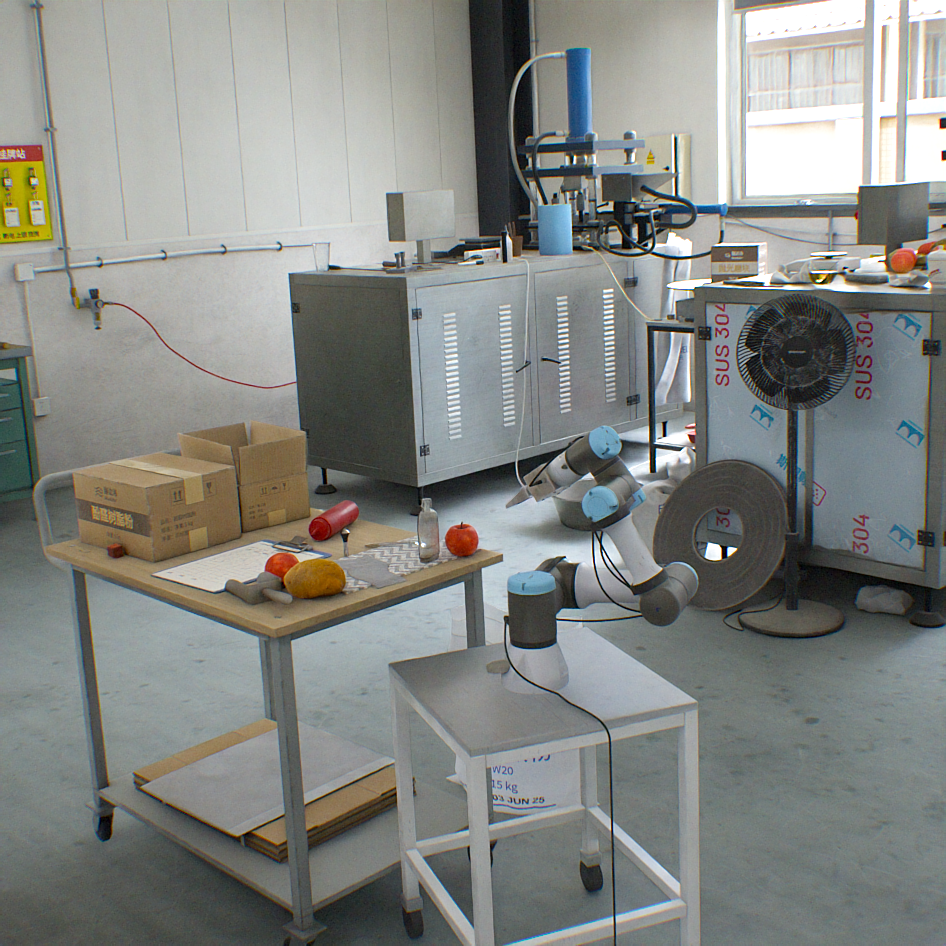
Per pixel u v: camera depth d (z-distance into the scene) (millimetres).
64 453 7090
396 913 2852
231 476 3007
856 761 3452
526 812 3240
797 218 7529
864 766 3422
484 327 6216
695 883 2458
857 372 4365
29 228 6777
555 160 8745
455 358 6110
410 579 2676
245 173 7661
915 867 2930
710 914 2788
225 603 2583
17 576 5491
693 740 2395
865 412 4371
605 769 3478
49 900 2974
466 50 8732
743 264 6246
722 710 3812
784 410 4595
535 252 7072
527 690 2451
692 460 5045
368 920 2830
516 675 2463
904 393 4257
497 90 8650
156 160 7252
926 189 5405
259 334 7870
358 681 4168
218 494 2987
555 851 3076
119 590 5231
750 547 4611
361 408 6240
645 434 7702
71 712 4036
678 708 2370
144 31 7106
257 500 3101
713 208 6591
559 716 2346
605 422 6921
